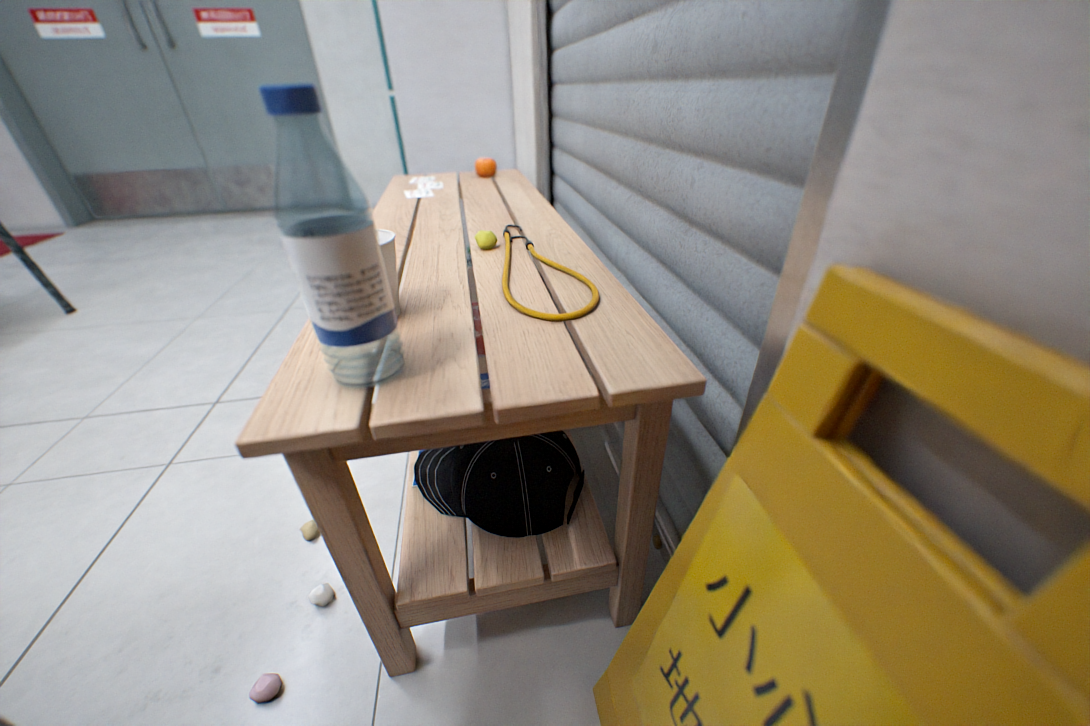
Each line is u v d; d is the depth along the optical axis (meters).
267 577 0.719
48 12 2.303
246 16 2.442
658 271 0.647
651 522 0.518
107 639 0.642
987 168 0.179
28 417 1.096
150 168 2.732
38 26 2.324
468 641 0.629
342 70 2.523
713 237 0.495
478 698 0.570
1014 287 0.175
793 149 0.350
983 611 0.163
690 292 0.564
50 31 2.341
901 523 0.195
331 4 2.367
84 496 0.874
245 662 0.612
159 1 2.353
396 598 0.517
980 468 0.195
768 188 0.391
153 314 1.598
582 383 0.374
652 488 0.485
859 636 0.210
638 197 0.700
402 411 0.347
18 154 2.472
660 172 0.594
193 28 2.431
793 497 0.253
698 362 0.564
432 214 0.893
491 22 1.553
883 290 0.205
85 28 2.358
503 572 0.541
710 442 0.553
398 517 0.814
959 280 0.195
